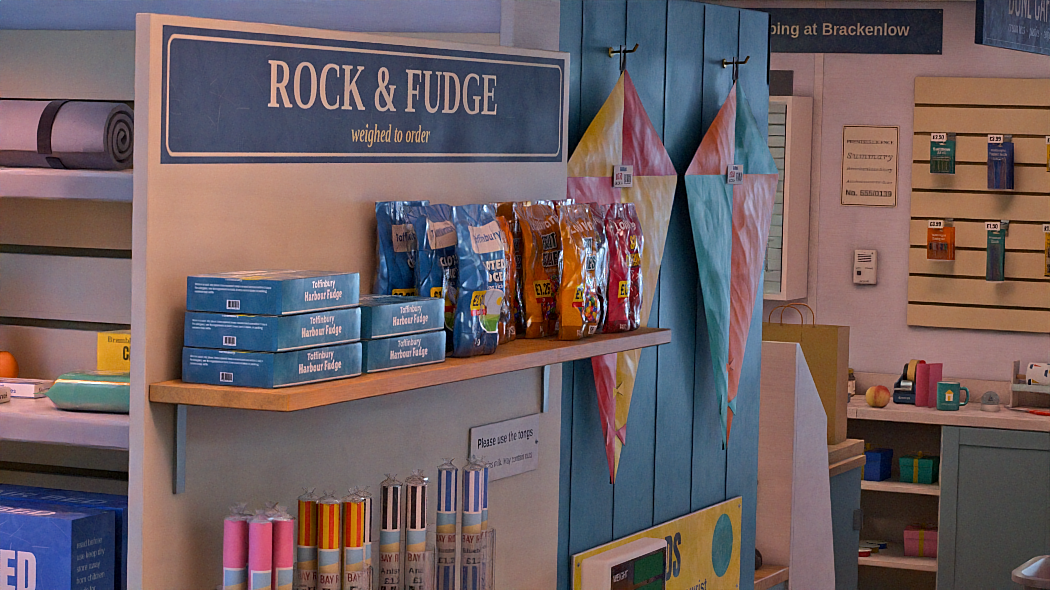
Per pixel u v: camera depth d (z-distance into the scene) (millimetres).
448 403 3060
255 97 2613
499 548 3213
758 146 4158
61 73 3549
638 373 3803
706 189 3960
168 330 2484
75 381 3259
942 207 9245
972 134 9202
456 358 2799
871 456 9049
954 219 9243
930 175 9257
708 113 4023
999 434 8740
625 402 3691
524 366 2883
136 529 2462
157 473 2478
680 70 3903
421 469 3002
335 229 2783
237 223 2593
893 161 9326
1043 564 4733
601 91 3623
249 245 2617
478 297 2815
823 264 9453
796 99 9266
